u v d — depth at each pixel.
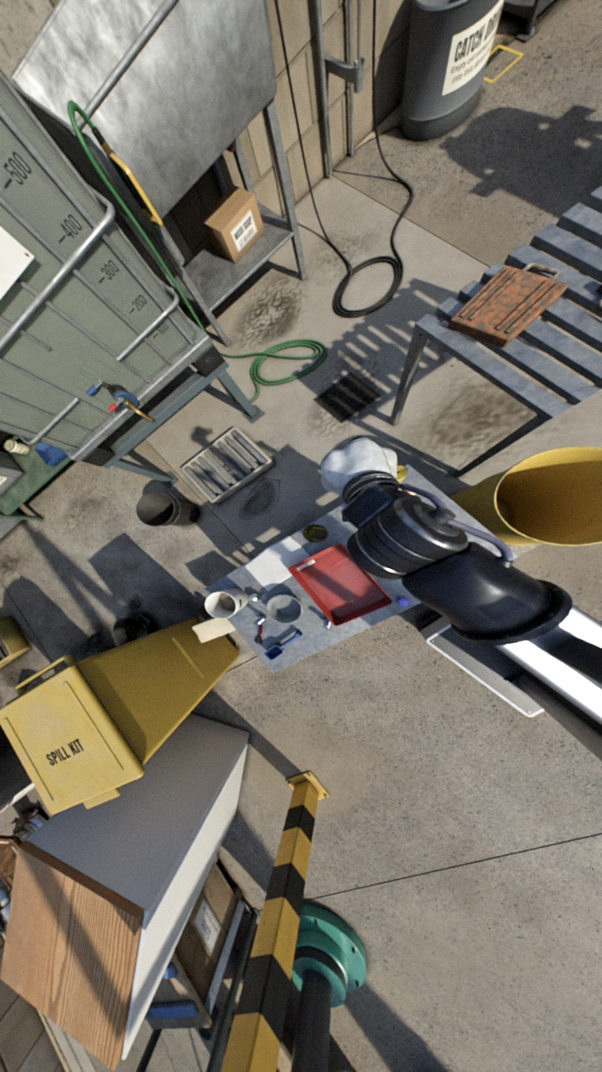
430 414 1.281
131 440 1.222
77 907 0.828
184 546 1.656
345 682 1.379
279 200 1.424
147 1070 1.695
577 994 1.108
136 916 0.770
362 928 1.345
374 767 1.336
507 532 0.728
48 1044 1.907
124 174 0.804
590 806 1.102
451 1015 1.233
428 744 1.270
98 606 1.843
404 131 1.308
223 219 1.175
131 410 1.056
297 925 0.913
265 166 1.285
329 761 1.398
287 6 0.956
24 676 2.041
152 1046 1.207
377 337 1.351
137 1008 0.821
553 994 1.130
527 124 1.184
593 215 0.625
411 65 1.129
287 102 1.147
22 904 0.895
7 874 1.706
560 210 1.148
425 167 1.297
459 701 1.236
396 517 0.155
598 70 1.117
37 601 2.009
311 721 1.426
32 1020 1.929
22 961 0.892
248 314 1.550
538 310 0.626
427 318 0.721
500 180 1.211
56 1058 1.892
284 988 0.779
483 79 1.232
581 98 1.132
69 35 0.785
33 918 0.880
